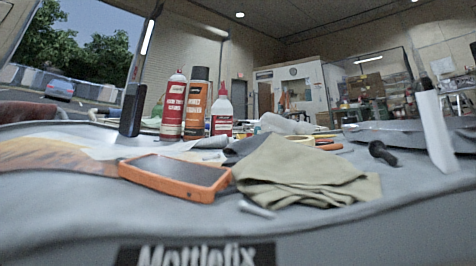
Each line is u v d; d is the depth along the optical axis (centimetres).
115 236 8.6
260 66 965.9
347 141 43.8
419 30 746.7
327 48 1033.1
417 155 22.9
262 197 15.4
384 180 17.4
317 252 9.4
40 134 25.2
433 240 10.2
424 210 11.1
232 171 21.9
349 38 969.0
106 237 8.5
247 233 9.7
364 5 834.3
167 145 41.0
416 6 725.2
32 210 10.6
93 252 8.1
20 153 17.7
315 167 21.0
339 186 16.3
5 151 18.0
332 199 13.9
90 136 34.7
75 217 9.0
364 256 9.4
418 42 731.7
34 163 15.8
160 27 616.6
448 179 12.7
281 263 8.9
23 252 7.9
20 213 10.4
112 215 9.6
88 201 11.8
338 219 10.5
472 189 12.1
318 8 862.0
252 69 909.2
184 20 664.3
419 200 11.5
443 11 698.9
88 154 22.1
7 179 13.7
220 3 812.0
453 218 11.0
